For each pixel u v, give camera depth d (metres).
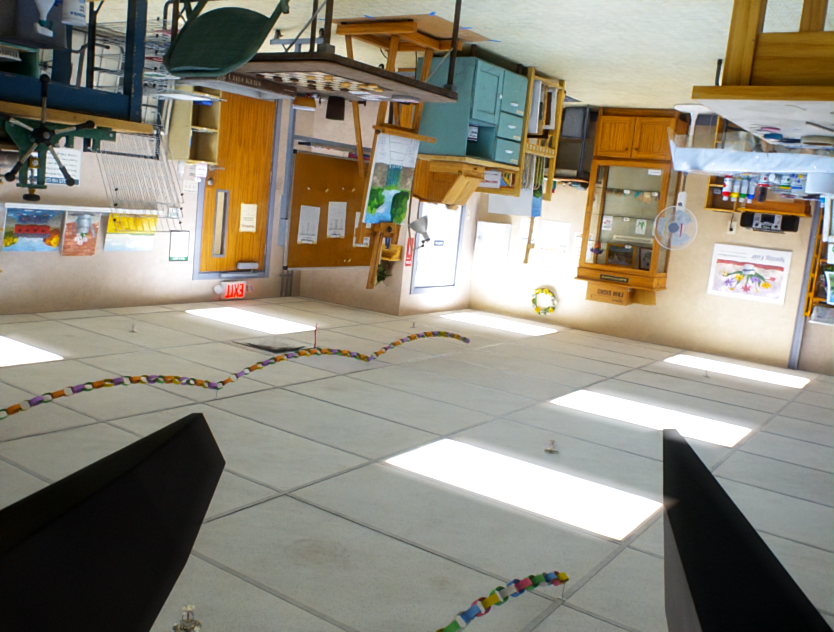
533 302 8.953
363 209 5.308
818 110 1.777
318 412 4.471
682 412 5.353
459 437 4.270
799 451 4.683
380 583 2.585
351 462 3.702
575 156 8.577
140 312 6.996
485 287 9.347
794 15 3.978
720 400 5.867
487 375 5.879
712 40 4.689
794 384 6.804
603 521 3.309
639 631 2.446
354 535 2.927
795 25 4.164
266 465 3.546
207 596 2.392
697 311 7.994
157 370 5.030
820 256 7.159
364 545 2.852
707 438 4.777
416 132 5.544
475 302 9.435
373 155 5.237
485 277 9.340
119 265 7.085
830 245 4.616
